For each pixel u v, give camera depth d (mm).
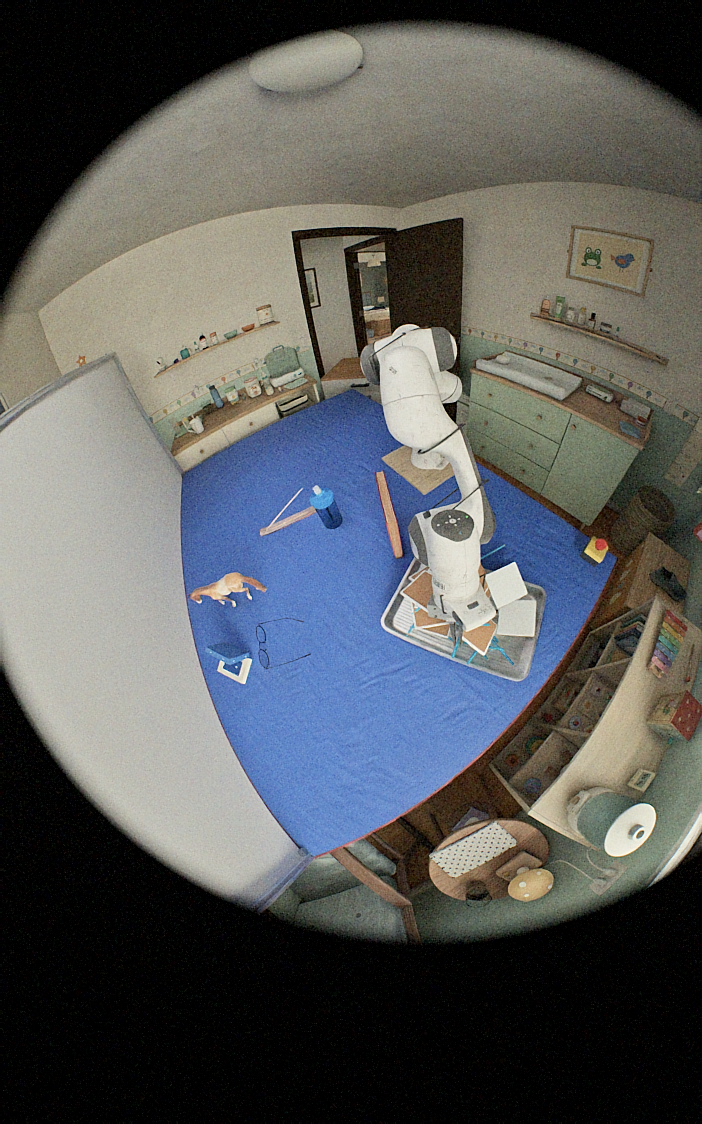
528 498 915
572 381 1532
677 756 235
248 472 1072
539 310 1526
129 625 285
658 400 1195
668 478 1343
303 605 639
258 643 541
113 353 502
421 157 695
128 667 209
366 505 913
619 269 927
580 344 1447
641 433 1156
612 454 1239
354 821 226
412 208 1593
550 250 1168
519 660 521
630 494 1677
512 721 412
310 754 346
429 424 418
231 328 1455
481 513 473
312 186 877
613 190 590
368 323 6455
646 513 1284
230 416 1509
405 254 1815
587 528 1754
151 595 429
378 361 468
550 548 756
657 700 439
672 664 511
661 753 289
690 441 1106
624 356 1245
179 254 802
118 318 710
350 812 244
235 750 305
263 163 451
